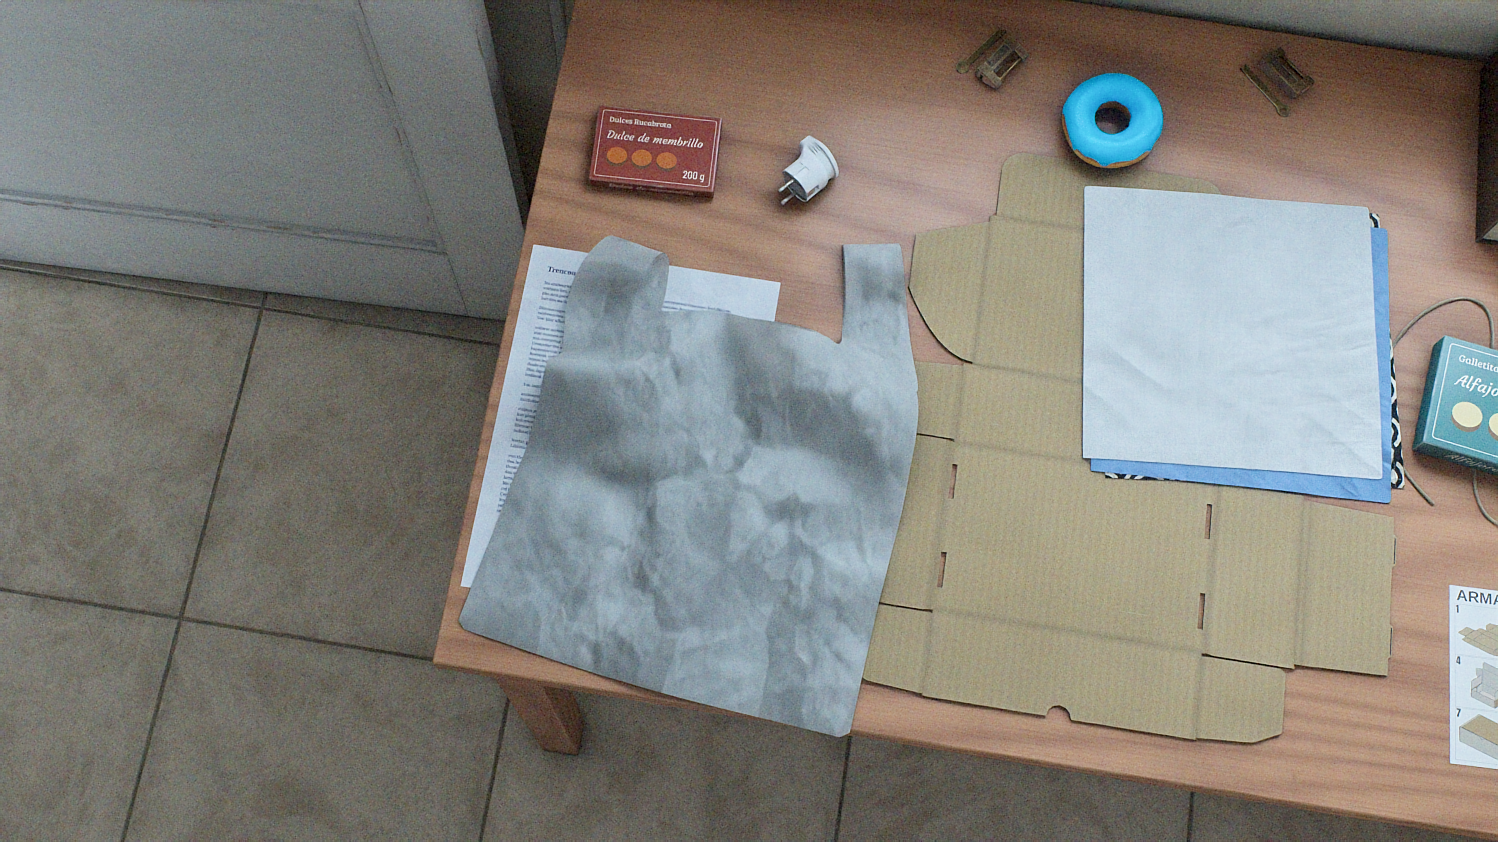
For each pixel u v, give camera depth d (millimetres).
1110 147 1646
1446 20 1683
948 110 1693
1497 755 1508
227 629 2289
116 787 2223
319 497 2346
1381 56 1720
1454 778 1501
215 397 2388
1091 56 1714
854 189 1665
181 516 2335
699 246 1643
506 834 2214
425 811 2221
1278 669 1525
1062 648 1527
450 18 1654
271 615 2296
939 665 1521
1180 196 1662
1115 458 1579
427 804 2223
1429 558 1562
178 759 2236
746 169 1669
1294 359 1613
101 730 2245
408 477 2357
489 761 2241
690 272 1635
